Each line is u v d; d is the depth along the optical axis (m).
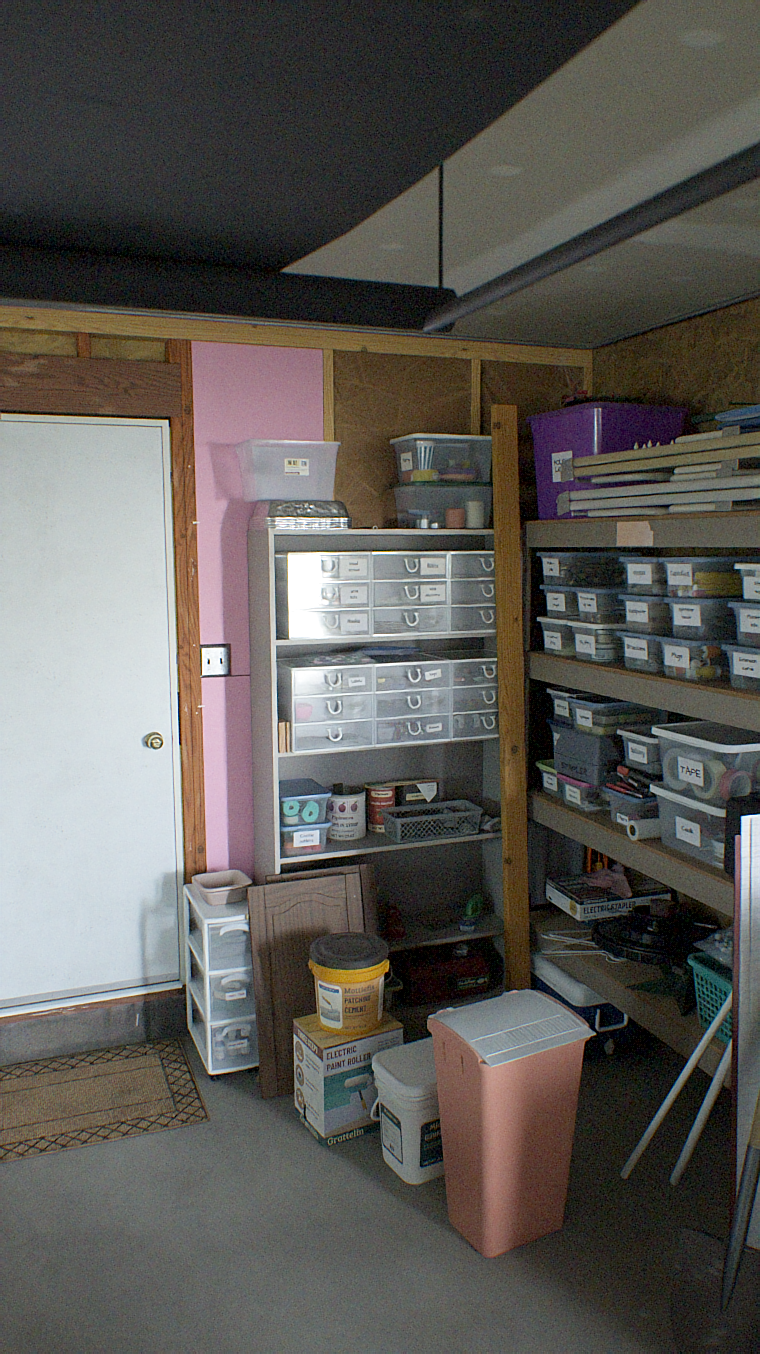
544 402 4.117
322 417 3.773
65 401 3.439
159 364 3.536
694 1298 2.295
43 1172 3.028
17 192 0.612
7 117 0.505
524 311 3.493
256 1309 2.481
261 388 3.677
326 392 3.766
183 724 3.725
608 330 3.811
